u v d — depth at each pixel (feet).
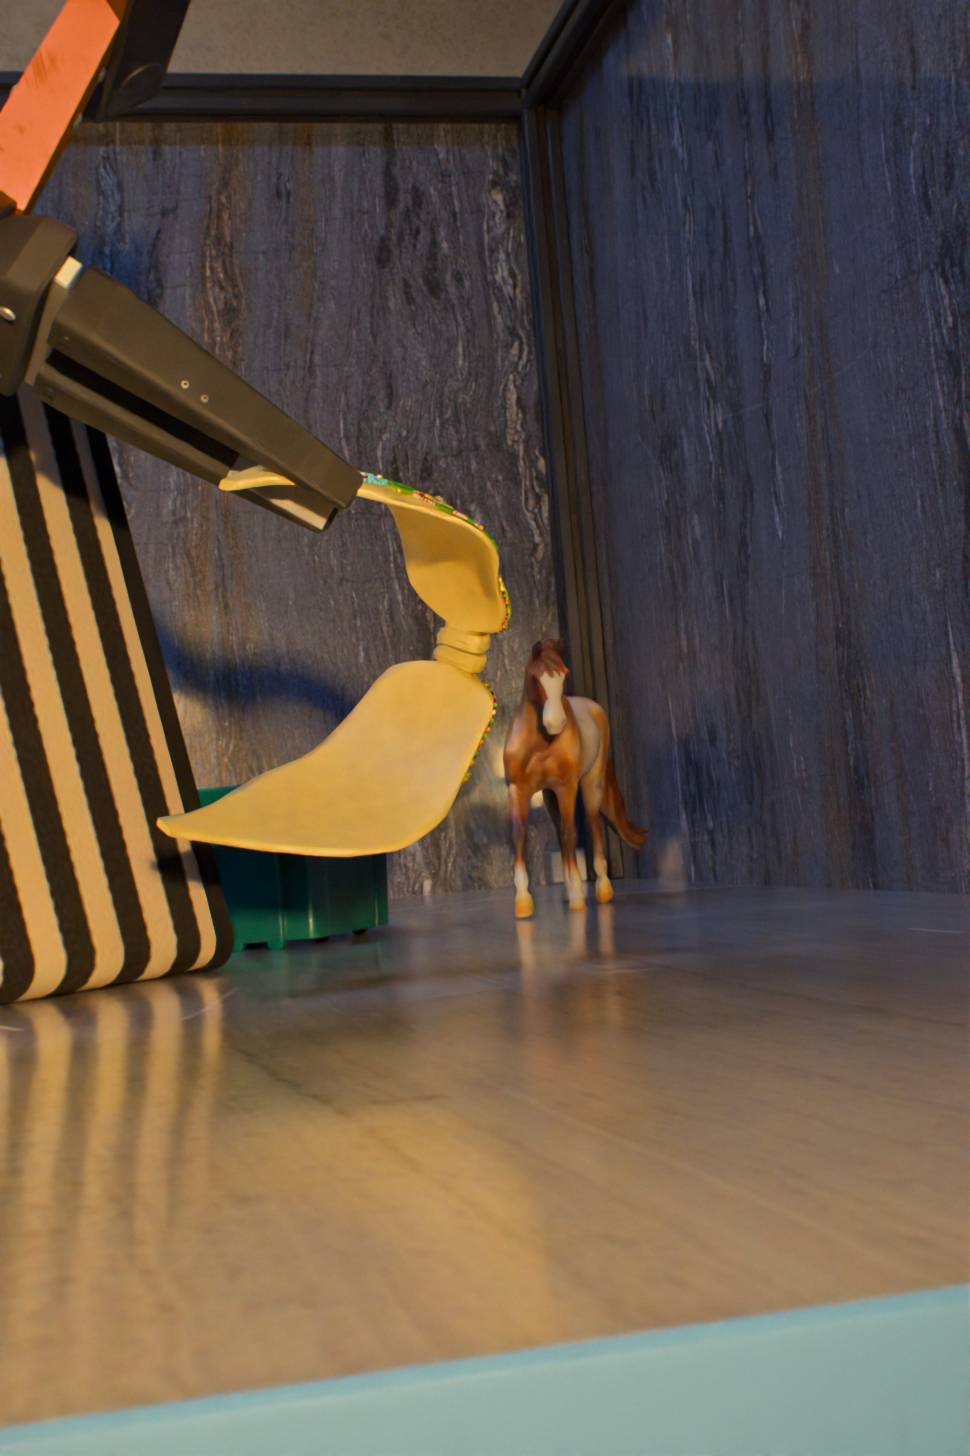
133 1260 0.835
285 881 3.054
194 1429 0.619
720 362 3.976
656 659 4.553
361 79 4.960
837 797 3.518
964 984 1.688
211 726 4.843
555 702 3.292
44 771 2.467
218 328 4.924
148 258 4.897
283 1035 1.729
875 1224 0.788
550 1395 0.646
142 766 2.629
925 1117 1.031
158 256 4.904
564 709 3.470
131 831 2.564
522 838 3.391
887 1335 0.674
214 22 5.506
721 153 3.886
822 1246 0.757
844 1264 0.725
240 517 4.900
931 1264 0.715
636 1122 1.092
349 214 5.026
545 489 5.089
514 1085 1.284
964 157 2.867
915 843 3.200
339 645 4.933
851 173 3.270
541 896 4.248
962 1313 0.681
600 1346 0.654
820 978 1.850
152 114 4.892
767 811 3.883
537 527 5.076
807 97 3.434
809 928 2.548
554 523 5.051
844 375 3.357
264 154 4.987
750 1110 1.101
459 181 5.101
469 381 5.065
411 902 4.508
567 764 3.447
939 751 3.087
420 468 5.017
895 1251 0.739
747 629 3.926
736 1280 0.715
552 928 3.020
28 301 1.895
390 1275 0.768
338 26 5.601
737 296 3.852
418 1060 1.463
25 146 2.033
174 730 2.712
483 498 5.049
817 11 3.365
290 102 4.913
